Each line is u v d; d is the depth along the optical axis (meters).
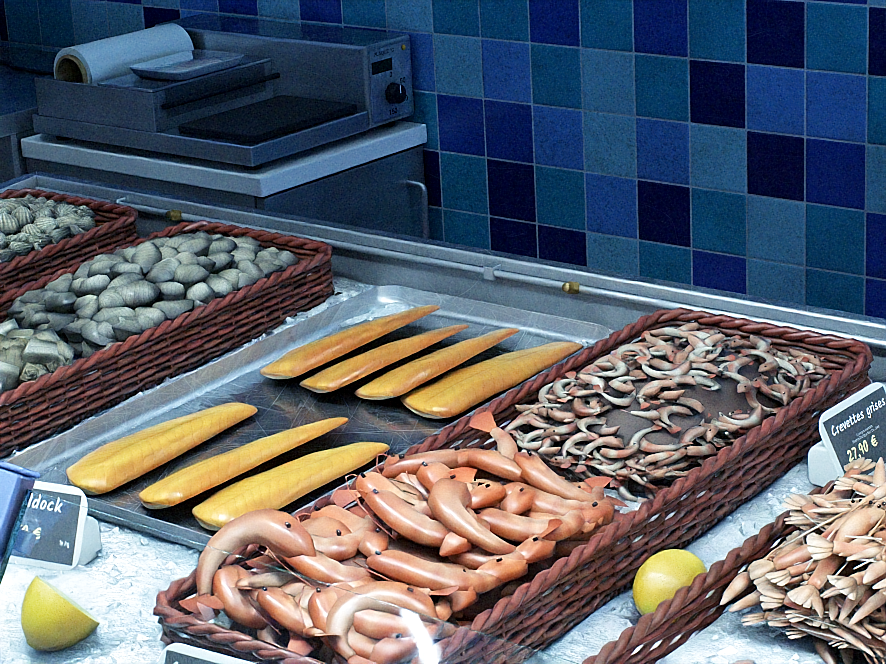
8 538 1.336
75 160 3.778
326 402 1.946
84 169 3.784
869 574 1.347
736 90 3.367
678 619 1.426
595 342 1.979
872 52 3.193
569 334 2.045
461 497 1.513
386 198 3.761
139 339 1.991
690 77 3.416
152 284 2.075
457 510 1.485
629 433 1.684
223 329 2.083
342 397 1.955
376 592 1.411
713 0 3.347
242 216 2.352
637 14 3.447
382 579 1.463
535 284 2.107
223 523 1.689
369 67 3.685
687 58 3.409
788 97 3.310
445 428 1.718
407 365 1.954
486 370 1.943
